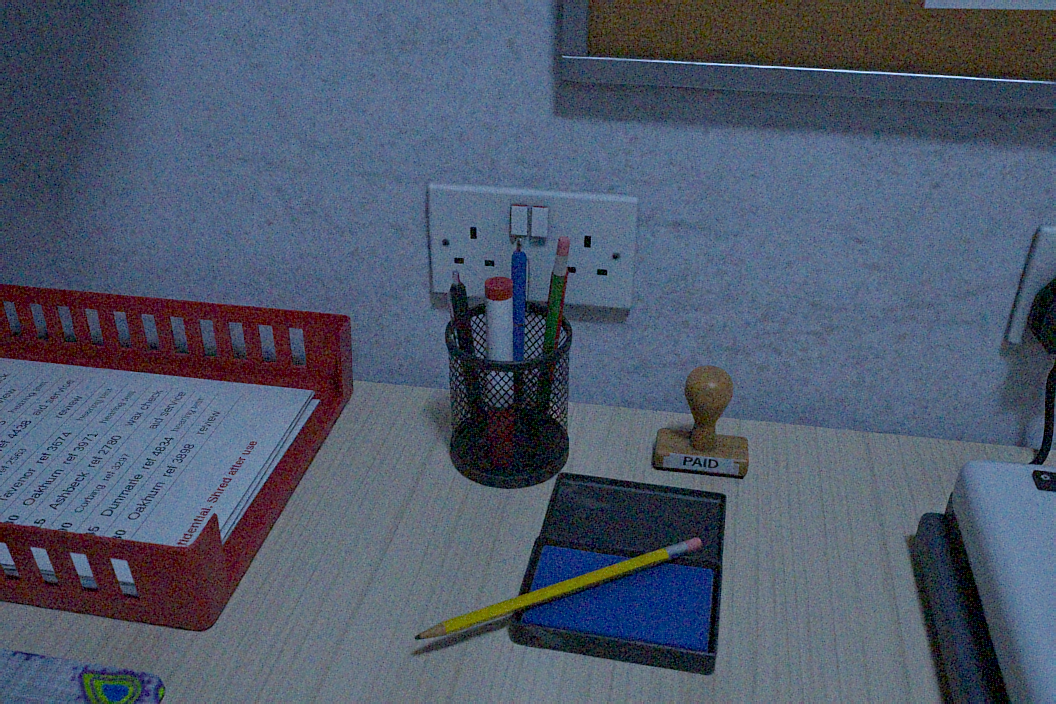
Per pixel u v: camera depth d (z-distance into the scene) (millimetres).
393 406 724
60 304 749
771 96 605
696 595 540
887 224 634
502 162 659
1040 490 522
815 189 630
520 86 630
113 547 505
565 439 677
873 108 598
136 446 665
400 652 522
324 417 704
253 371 746
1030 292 629
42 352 774
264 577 570
